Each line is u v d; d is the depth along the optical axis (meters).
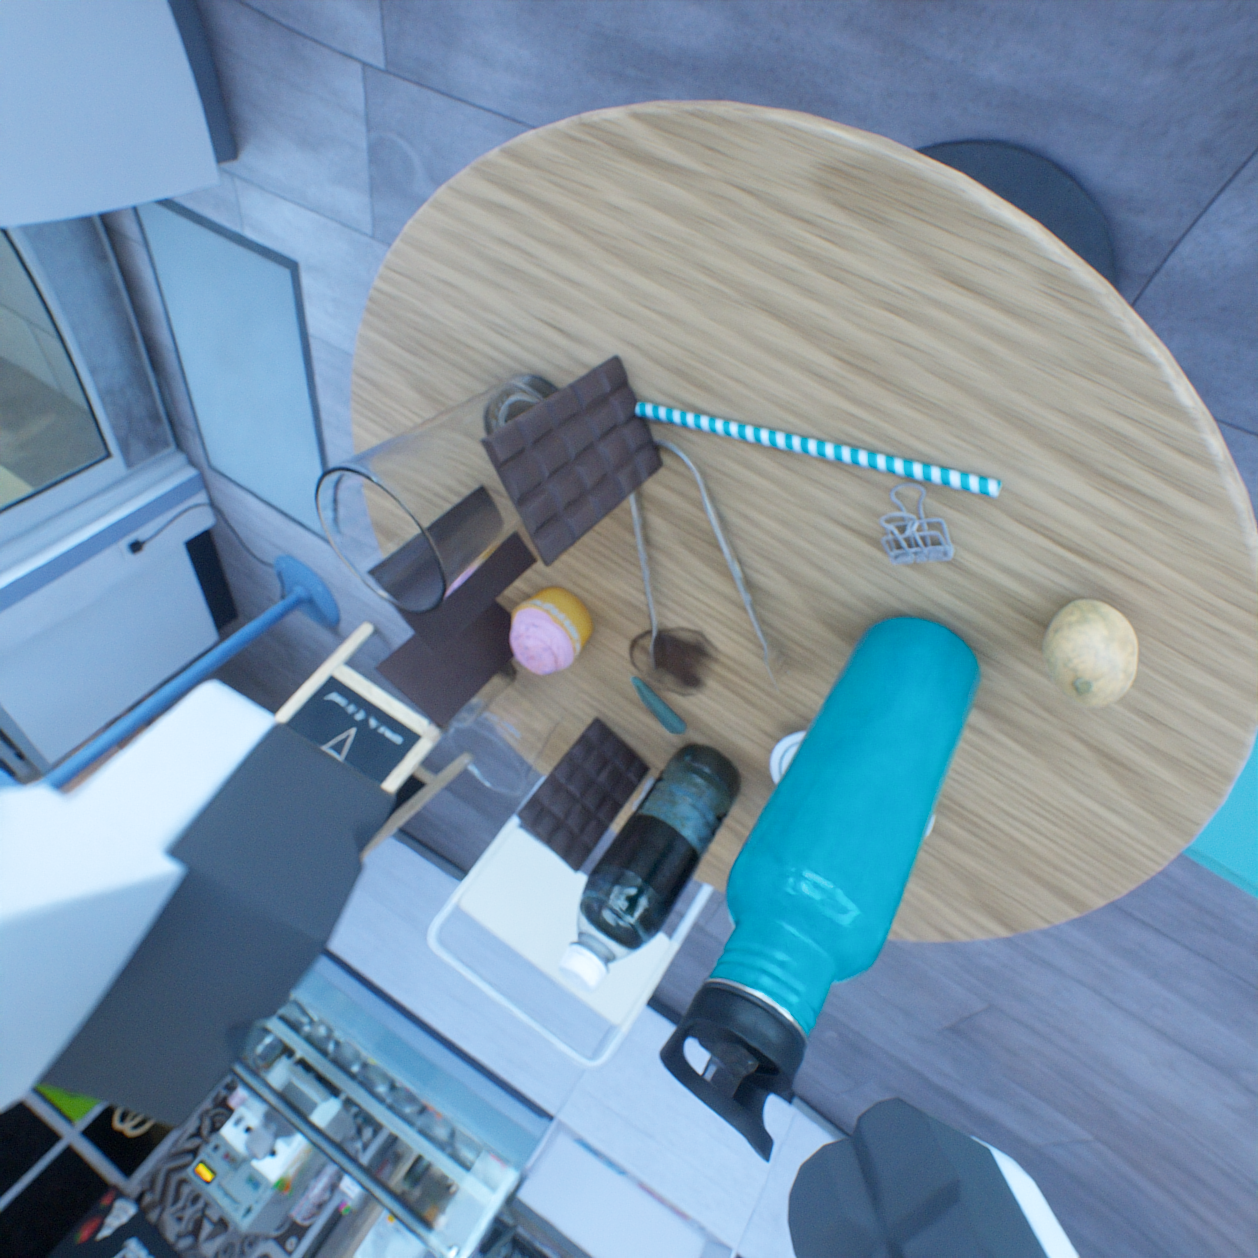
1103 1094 1.901
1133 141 0.805
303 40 1.278
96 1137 10.218
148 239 1.862
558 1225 2.756
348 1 1.191
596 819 0.638
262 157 1.493
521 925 1.206
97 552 2.309
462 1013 3.041
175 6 1.344
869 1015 2.306
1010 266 0.302
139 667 2.775
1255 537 0.315
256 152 1.494
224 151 1.506
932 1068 2.304
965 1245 0.055
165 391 2.296
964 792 0.494
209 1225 5.011
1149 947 1.504
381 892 3.379
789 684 0.521
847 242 0.331
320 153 1.409
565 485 0.393
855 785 0.341
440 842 3.484
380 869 3.454
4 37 1.168
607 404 0.422
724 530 0.469
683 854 0.552
